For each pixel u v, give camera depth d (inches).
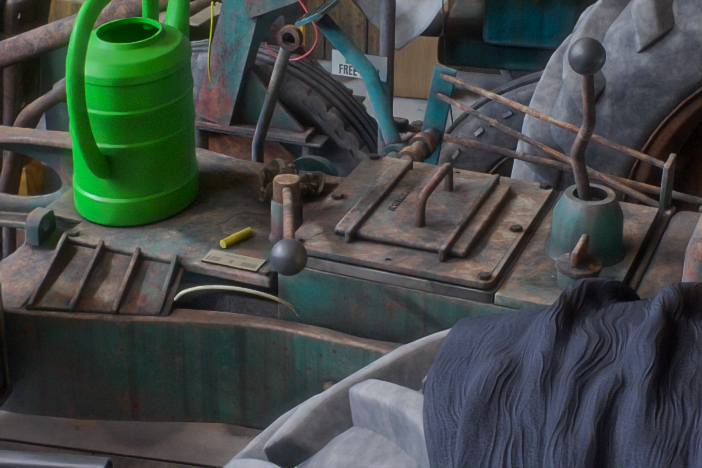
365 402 48.86
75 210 81.57
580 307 47.60
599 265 71.29
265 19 109.64
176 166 80.16
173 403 77.78
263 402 77.07
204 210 81.70
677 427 41.64
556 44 127.37
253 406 77.29
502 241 75.13
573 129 83.57
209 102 111.63
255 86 110.69
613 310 47.66
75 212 81.37
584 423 42.08
